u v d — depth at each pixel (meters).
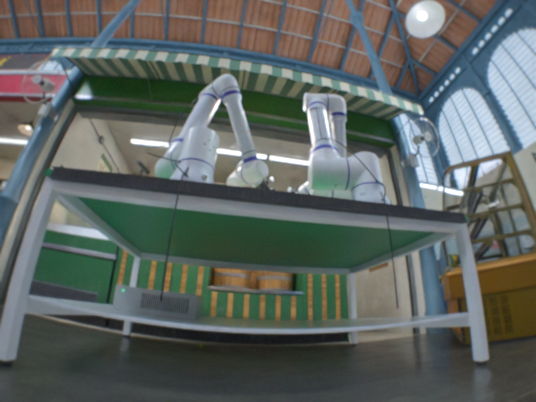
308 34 7.371
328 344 2.044
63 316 1.745
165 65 2.421
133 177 0.805
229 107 1.395
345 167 1.120
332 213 0.939
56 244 1.942
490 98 5.564
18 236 1.795
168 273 2.096
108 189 0.804
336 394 0.716
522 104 4.708
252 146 1.396
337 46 7.592
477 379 0.635
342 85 2.423
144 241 1.540
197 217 1.085
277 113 2.907
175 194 0.850
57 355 0.753
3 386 0.381
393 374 0.896
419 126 7.970
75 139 2.690
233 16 6.866
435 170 7.204
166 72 2.596
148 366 0.921
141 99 2.590
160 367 0.940
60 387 0.489
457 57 6.662
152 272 2.066
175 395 0.637
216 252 1.687
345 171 1.117
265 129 2.935
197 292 2.084
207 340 1.976
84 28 6.437
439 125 7.827
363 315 3.361
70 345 0.964
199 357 1.277
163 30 6.920
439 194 6.549
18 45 5.980
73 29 6.366
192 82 2.849
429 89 8.067
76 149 2.749
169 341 1.729
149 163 4.584
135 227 1.273
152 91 2.685
